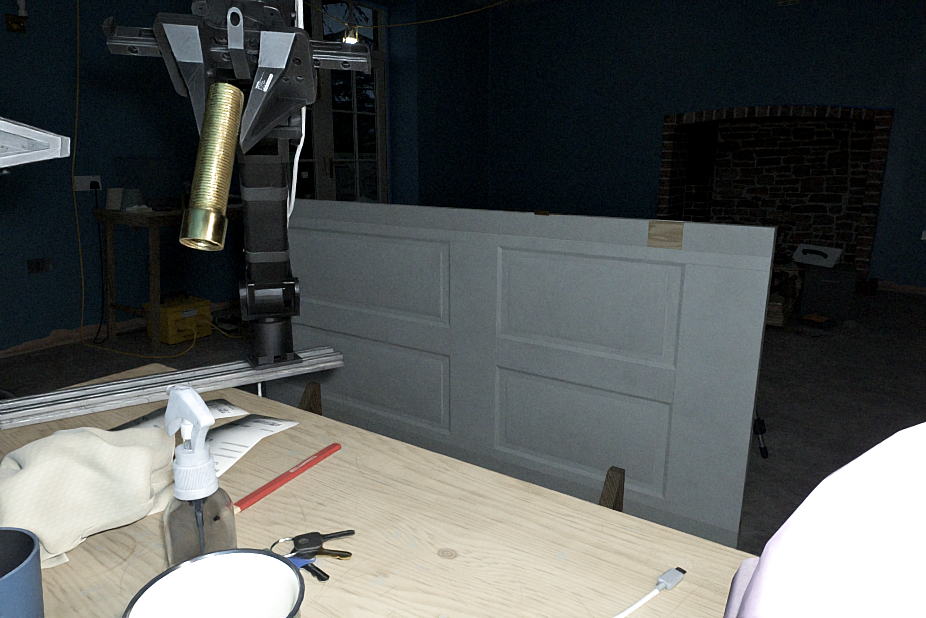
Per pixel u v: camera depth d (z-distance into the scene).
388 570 0.502
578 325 1.932
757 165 6.551
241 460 0.681
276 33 0.403
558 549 0.530
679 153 6.444
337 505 0.595
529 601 0.468
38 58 3.530
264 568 0.385
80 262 3.840
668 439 1.842
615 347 1.882
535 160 7.110
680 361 1.773
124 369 3.397
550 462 2.090
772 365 3.505
